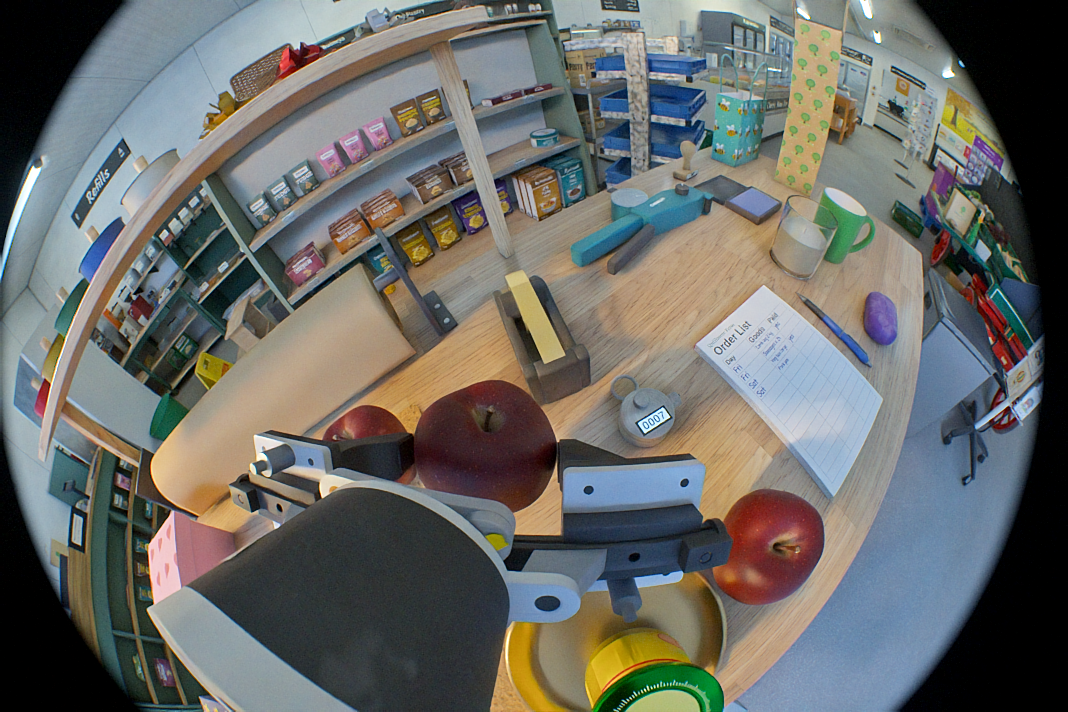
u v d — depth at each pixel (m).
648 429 0.225
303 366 0.278
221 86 1.239
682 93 1.118
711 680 0.066
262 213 1.105
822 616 0.436
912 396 0.157
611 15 2.635
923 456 0.516
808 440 0.188
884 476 0.138
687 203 0.370
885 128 3.281
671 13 2.811
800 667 0.345
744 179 0.459
